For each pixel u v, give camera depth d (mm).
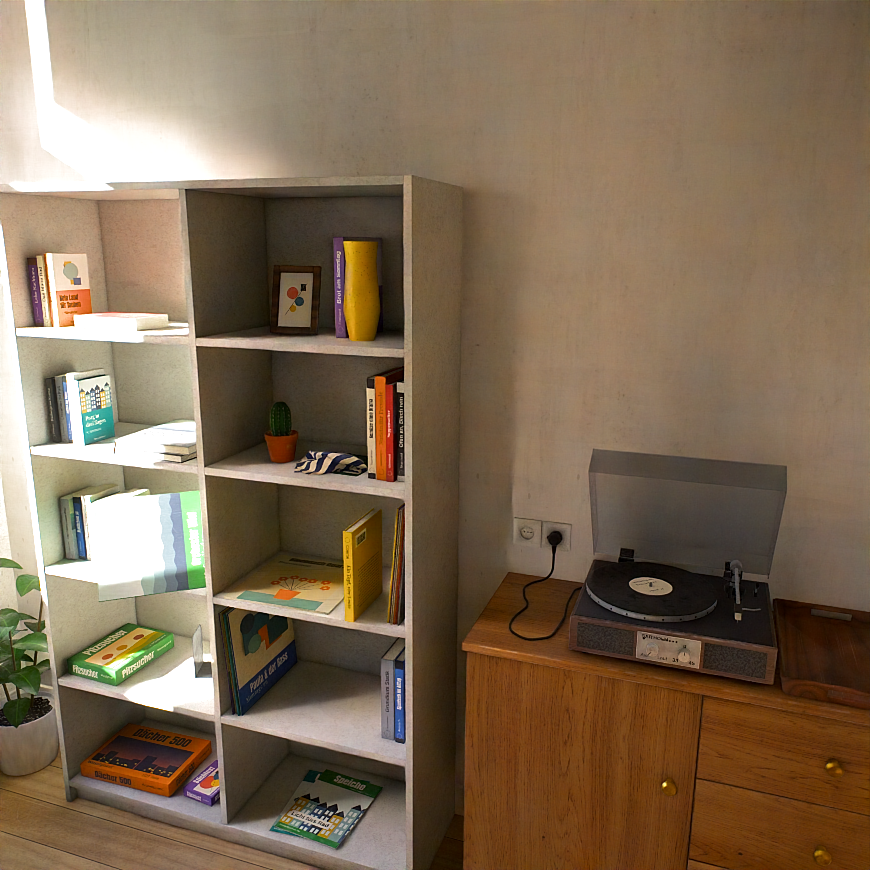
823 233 1780
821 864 1623
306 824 2294
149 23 2228
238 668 2204
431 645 2091
